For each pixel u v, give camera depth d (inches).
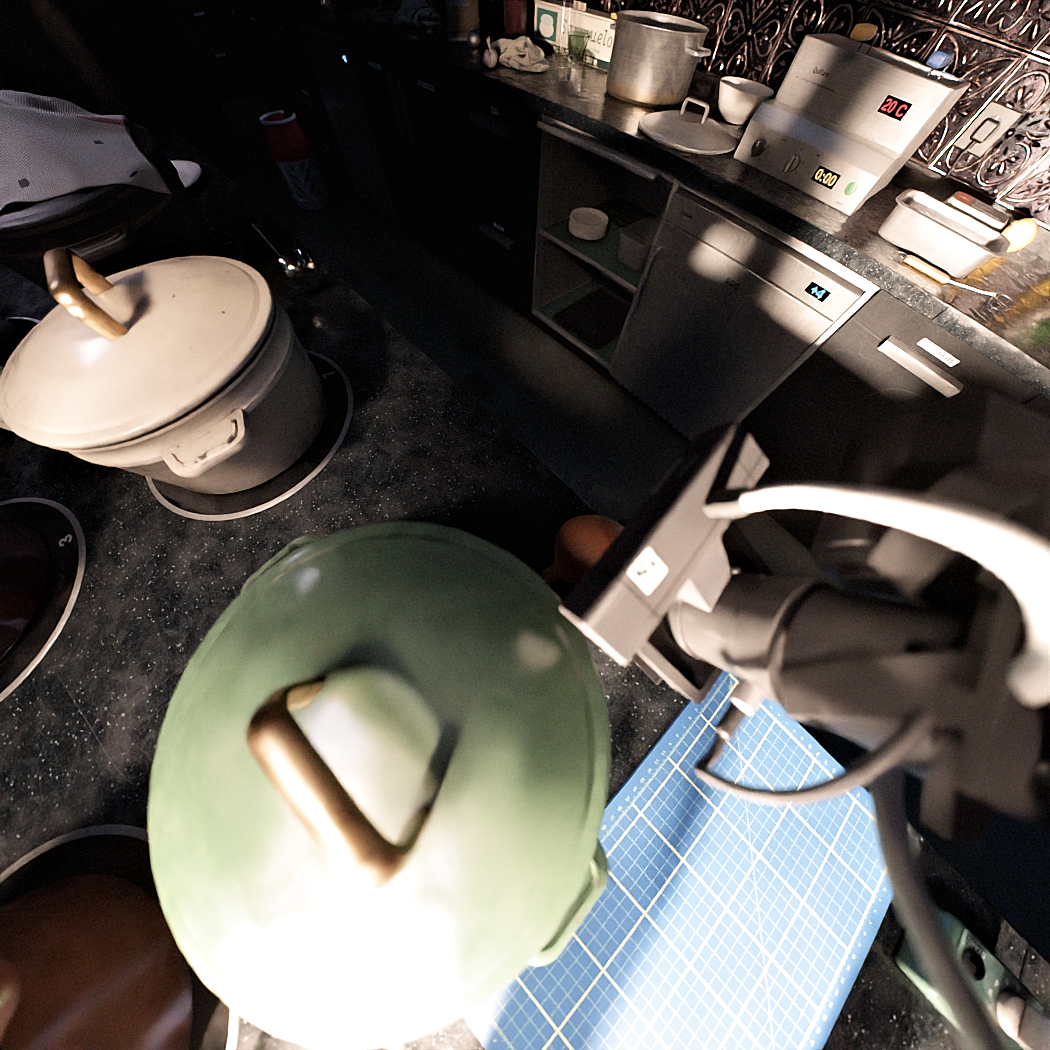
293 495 12.49
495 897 4.46
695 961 7.85
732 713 4.86
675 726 10.10
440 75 39.89
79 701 9.34
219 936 4.16
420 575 6.25
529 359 63.18
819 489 3.30
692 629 6.17
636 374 52.63
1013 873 35.33
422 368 15.26
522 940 4.54
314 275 16.06
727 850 8.86
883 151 22.92
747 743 9.98
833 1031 7.40
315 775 3.61
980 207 23.61
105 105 22.42
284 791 3.52
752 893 8.47
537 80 35.41
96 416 7.50
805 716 3.70
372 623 5.64
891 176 26.50
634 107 33.26
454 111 42.41
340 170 76.51
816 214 25.59
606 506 52.05
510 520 12.58
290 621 5.66
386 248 76.01
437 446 13.65
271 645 5.46
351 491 12.69
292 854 4.28
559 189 44.83
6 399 7.69
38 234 10.70
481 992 4.31
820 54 22.59
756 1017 7.42
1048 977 7.85
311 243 76.02
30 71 19.27
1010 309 22.43
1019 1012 6.63
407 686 5.20
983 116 24.55
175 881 4.44
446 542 6.87
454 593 6.12
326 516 12.24
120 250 11.93
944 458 3.31
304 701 4.83
